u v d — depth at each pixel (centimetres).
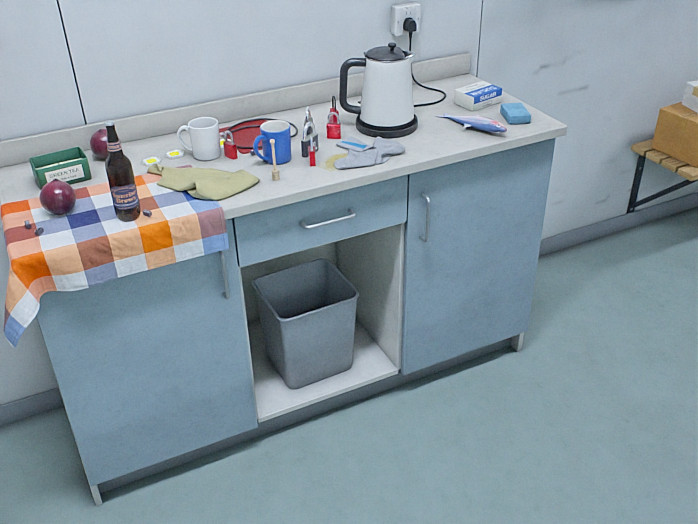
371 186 198.2
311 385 237.3
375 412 243.0
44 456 230.7
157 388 200.4
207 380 206.7
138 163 200.6
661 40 286.6
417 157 199.7
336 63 230.6
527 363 261.1
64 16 190.2
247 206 180.9
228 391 212.2
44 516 212.0
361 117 213.4
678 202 341.3
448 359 257.8
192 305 191.9
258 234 190.0
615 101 292.1
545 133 212.2
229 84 218.7
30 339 231.7
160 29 202.3
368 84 206.3
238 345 205.4
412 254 217.1
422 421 239.2
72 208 178.0
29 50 190.6
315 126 218.5
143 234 171.7
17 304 162.3
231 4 207.3
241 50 215.2
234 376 210.4
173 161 201.1
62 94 199.5
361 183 192.5
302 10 217.3
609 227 328.4
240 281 197.3
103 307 180.7
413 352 238.8
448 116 220.6
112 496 217.3
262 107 225.3
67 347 181.9
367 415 242.0
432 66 244.7
